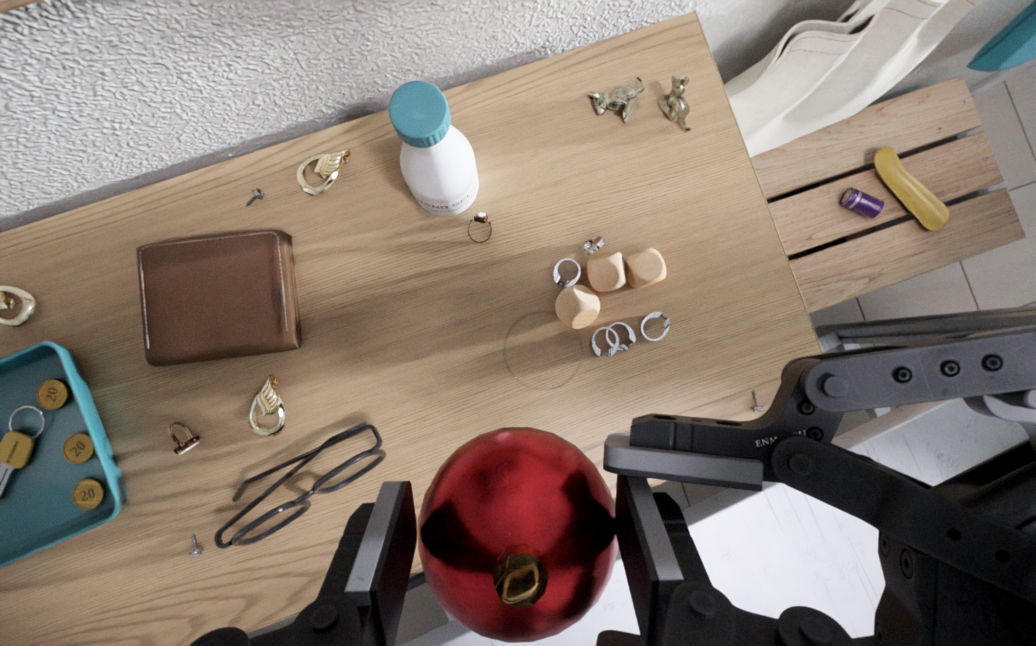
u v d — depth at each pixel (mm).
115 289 408
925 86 1053
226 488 402
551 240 420
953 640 113
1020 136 1435
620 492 138
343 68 380
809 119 642
